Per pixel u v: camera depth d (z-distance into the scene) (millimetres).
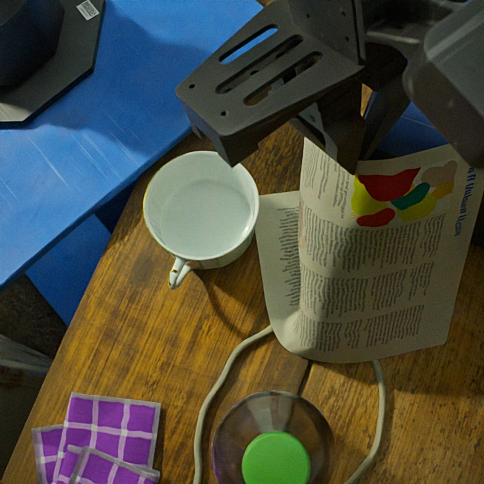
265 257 504
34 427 469
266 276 499
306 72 225
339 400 469
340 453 457
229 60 537
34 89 525
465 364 474
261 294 496
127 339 489
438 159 329
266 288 495
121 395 475
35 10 485
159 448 462
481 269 497
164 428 466
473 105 162
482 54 166
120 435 457
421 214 360
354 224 361
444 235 386
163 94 528
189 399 473
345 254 381
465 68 164
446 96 169
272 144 537
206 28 548
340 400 469
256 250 508
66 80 527
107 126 521
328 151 275
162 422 468
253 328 488
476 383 469
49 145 517
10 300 1320
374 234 365
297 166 530
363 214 352
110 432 459
